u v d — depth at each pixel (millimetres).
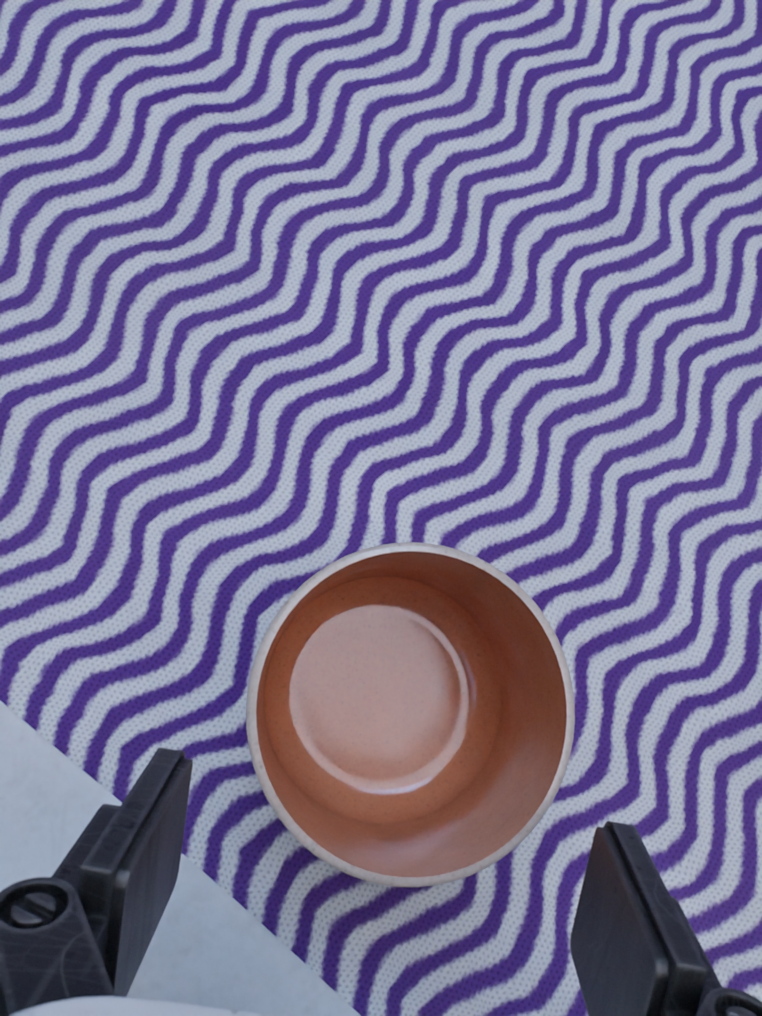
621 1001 126
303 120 304
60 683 245
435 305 291
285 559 263
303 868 241
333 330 284
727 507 285
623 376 293
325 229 293
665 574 277
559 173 311
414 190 302
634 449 286
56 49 299
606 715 262
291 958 235
